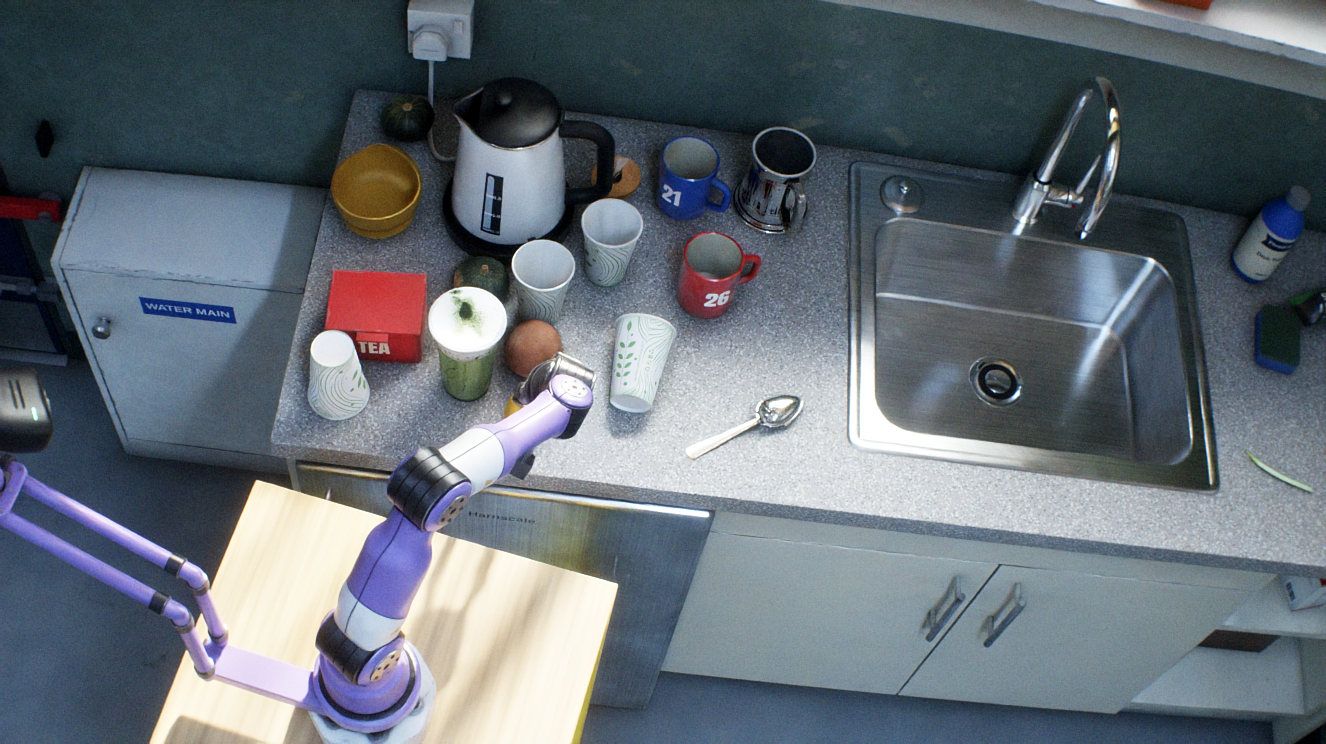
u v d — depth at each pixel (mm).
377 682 1530
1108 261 2122
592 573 2114
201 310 2345
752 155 1996
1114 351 2229
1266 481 1941
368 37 2044
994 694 2522
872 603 2216
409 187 2034
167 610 1441
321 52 2078
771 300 2014
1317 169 2046
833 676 2504
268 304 2313
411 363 1925
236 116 2220
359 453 1859
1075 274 2156
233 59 2103
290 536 1796
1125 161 2100
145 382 2573
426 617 1761
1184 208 2162
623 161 2067
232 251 2288
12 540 2731
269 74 2128
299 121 2220
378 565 1404
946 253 2151
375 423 1880
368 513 1819
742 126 2141
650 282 2012
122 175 2345
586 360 1947
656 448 1893
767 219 2050
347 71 2111
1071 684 2452
